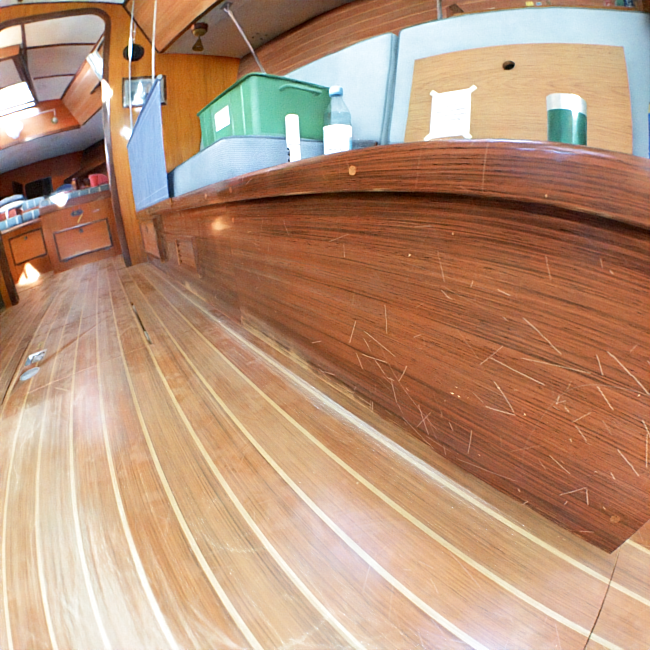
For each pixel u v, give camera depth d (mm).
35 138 1641
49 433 356
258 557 230
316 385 469
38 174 2502
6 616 107
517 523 234
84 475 296
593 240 142
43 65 999
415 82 573
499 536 226
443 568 209
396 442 354
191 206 655
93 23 829
